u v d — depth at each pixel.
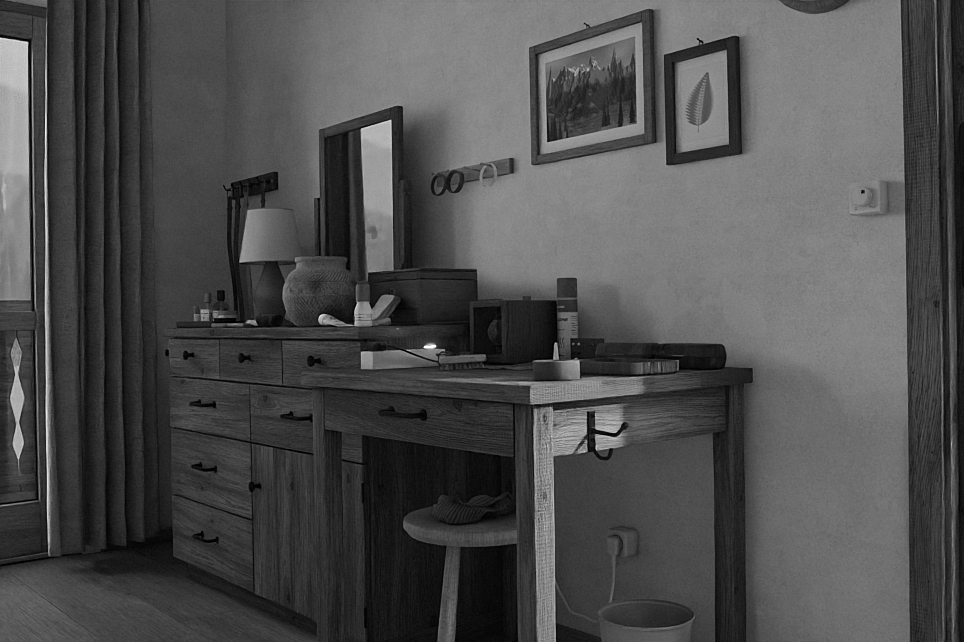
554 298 2.550
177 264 3.874
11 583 3.217
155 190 3.815
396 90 3.084
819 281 1.962
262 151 3.782
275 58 3.692
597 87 2.409
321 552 2.204
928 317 1.777
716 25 2.144
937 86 1.761
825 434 1.957
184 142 3.896
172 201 3.861
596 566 2.449
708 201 2.169
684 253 2.222
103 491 3.477
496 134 2.717
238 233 3.838
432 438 1.879
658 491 2.292
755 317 2.080
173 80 3.866
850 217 1.908
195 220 3.925
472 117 2.797
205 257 3.952
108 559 3.537
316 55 3.459
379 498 2.388
